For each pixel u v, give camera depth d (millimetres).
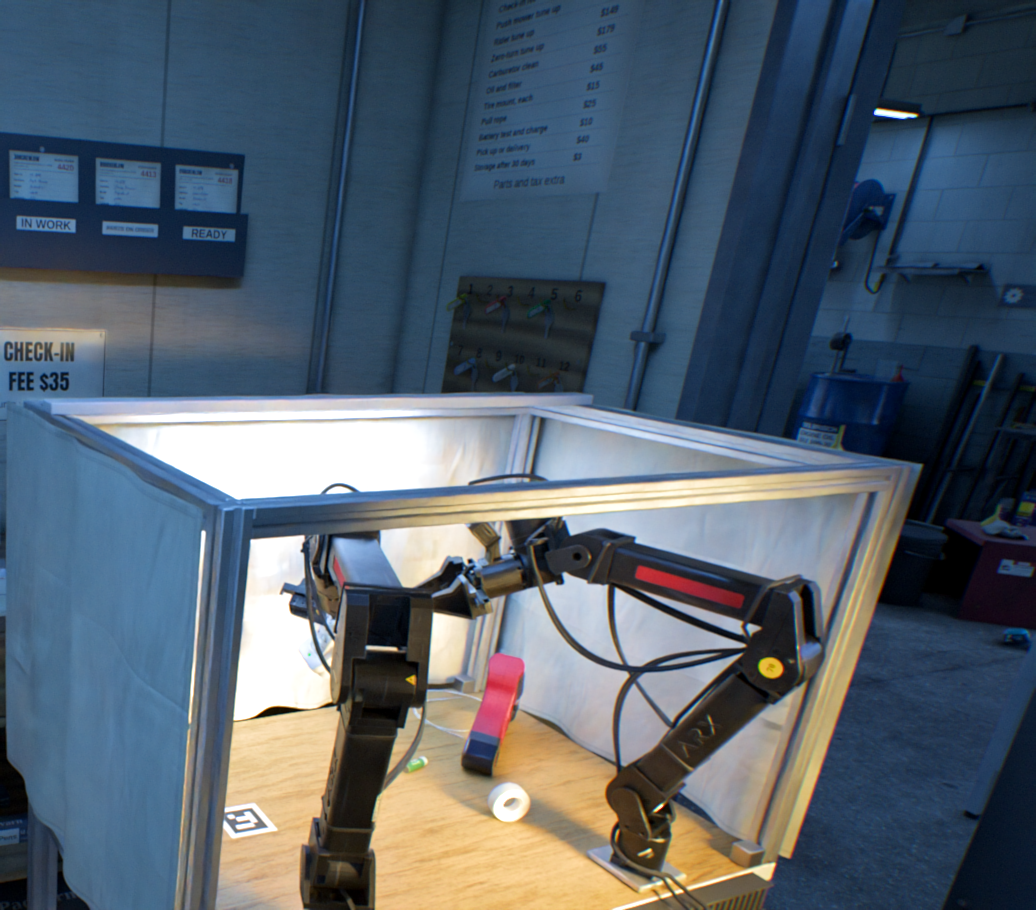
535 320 1829
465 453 1645
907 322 6470
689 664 1180
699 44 1485
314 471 1539
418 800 1403
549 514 905
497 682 1528
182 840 903
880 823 2823
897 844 2719
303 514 797
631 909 1183
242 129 1958
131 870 956
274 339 2144
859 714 3551
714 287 1489
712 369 1521
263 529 787
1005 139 5887
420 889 1199
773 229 1466
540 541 1247
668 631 1436
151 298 2012
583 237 1724
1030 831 1458
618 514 1497
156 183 1929
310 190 2054
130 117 1873
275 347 2152
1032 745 1425
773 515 1278
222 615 801
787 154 1426
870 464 1101
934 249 6289
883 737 3374
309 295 2137
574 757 1550
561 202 1765
